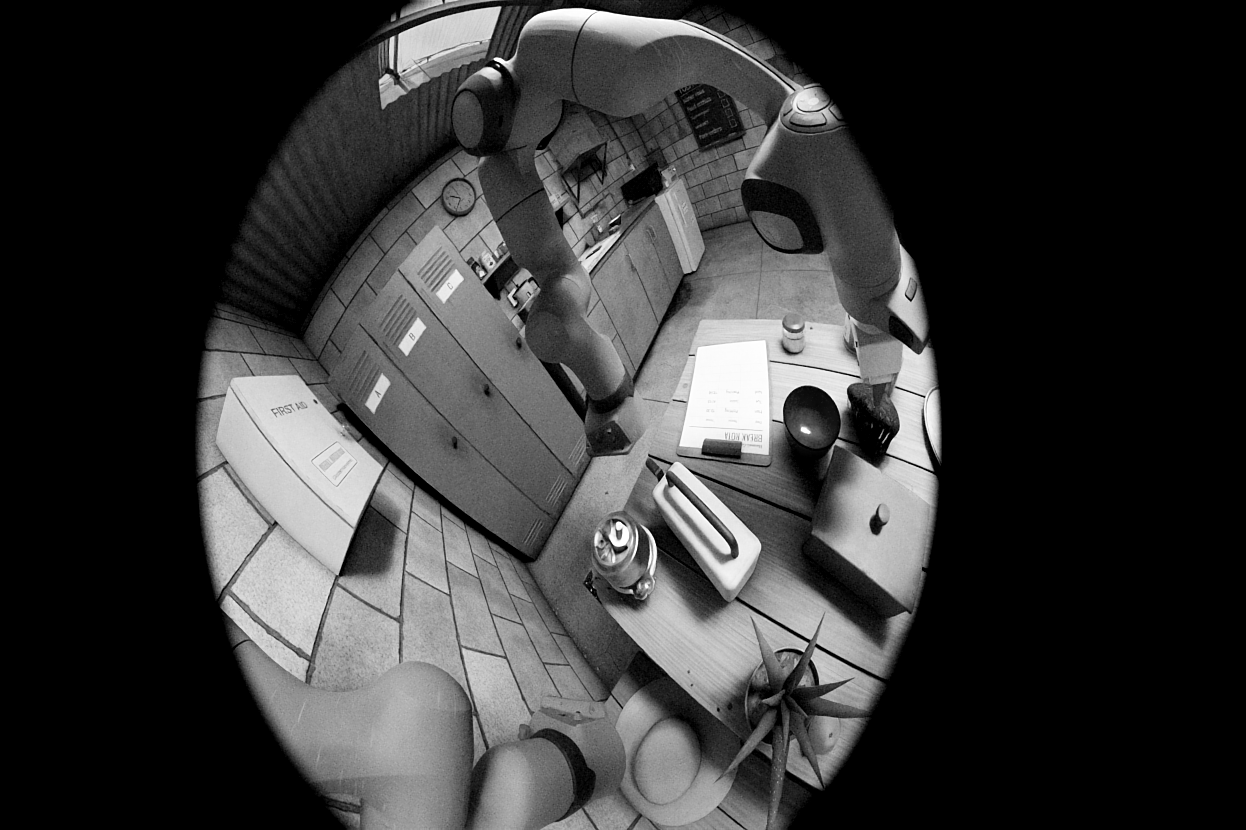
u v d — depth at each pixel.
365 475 0.507
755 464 0.339
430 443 1.071
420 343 0.956
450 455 1.147
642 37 0.066
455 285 1.000
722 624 0.262
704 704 0.212
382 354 0.847
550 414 1.484
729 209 1.990
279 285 0.417
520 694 0.526
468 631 0.612
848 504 0.144
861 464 0.140
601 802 0.281
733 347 0.490
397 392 0.926
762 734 0.088
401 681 0.113
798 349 0.337
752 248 1.618
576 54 0.093
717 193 1.952
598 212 1.878
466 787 0.090
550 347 0.384
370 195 0.742
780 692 0.100
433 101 0.577
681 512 0.305
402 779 0.059
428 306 0.943
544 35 0.082
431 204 1.077
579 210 1.720
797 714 0.077
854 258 0.059
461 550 1.046
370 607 0.362
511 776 0.135
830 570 0.160
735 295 1.526
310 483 0.277
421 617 0.494
